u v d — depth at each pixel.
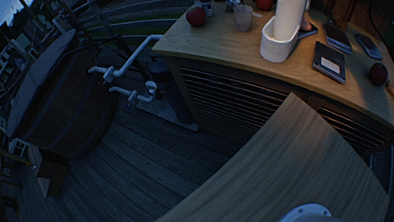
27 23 3.006
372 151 0.301
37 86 0.649
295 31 0.269
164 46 0.444
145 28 2.261
